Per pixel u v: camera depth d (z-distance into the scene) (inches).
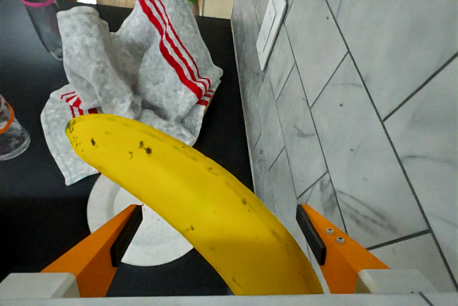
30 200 16.29
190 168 4.06
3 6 24.21
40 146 18.14
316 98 10.86
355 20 8.44
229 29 28.34
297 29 12.66
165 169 4.04
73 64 15.92
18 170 17.07
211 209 3.89
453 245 5.36
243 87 23.37
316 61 10.85
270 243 3.87
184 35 19.23
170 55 19.30
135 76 21.51
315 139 10.88
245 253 3.81
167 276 15.51
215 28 28.01
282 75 14.45
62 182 17.17
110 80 16.89
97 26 15.61
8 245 14.90
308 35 11.56
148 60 20.38
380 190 7.33
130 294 14.74
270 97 16.36
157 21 19.22
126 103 17.83
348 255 3.19
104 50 16.14
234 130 21.70
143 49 20.99
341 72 9.16
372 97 7.66
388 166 7.05
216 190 3.97
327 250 3.64
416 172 6.22
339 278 3.27
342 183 9.05
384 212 7.18
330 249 3.54
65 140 18.38
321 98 10.45
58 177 17.29
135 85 21.42
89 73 15.99
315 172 10.85
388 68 7.08
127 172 4.15
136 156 4.12
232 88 24.05
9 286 2.45
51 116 19.17
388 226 7.04
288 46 13.69
